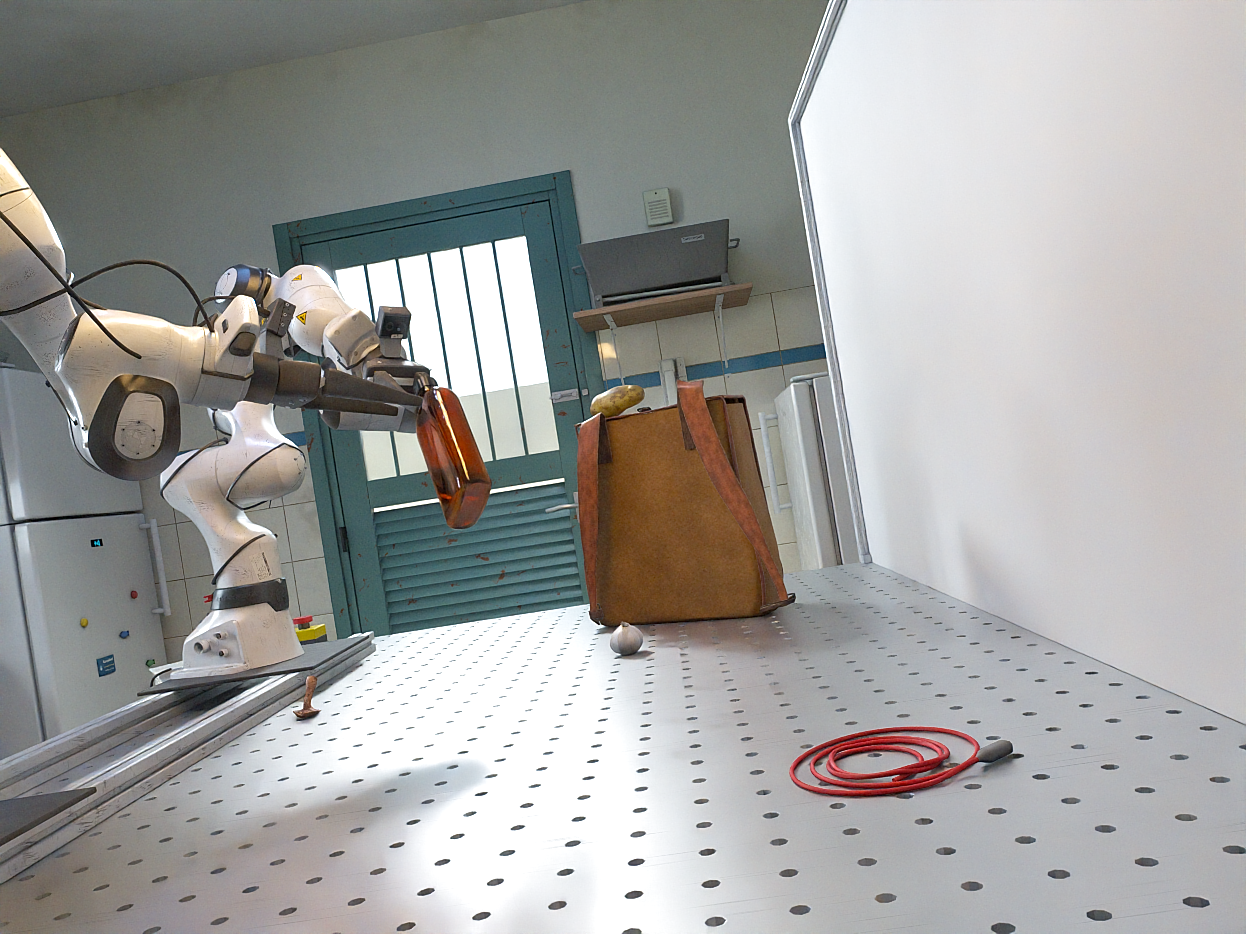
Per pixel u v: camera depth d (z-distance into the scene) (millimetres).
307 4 3043
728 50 3269
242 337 1046
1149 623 871
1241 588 719
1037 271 990
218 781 1081
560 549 3329
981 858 589
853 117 1630
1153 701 836
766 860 636
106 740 1353
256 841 847
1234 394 689
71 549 2973
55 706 2801
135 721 1441
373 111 3363
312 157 3381
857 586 1765
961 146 1148
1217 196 672
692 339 3279
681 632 1574
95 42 3067
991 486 1236
